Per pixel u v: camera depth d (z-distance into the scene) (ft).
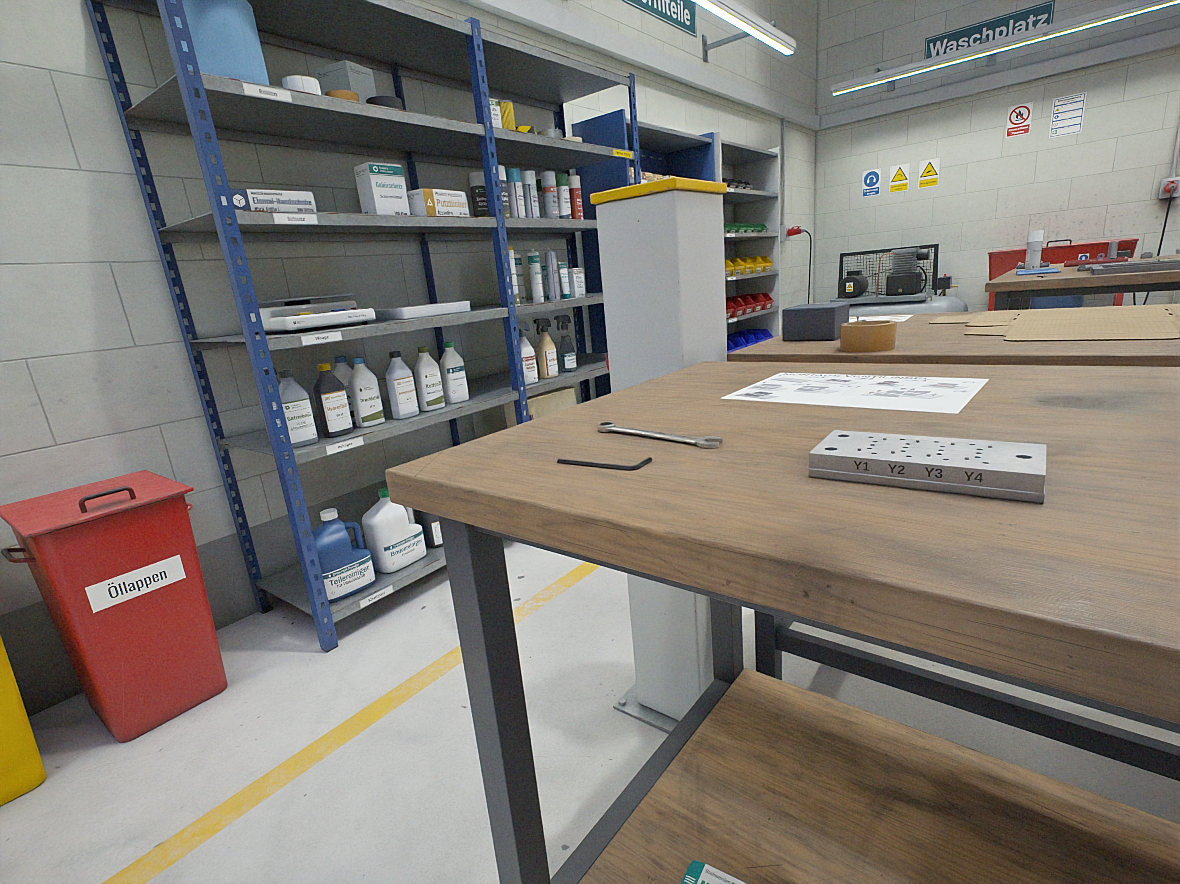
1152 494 1.414
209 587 6.862
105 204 5.842
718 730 3.763
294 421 5.972
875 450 1.672
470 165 9.078
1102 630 0.956
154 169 6.112
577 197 9.060
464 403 7.579
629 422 2.545
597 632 6.209
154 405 6.290
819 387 2.869
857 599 1.187
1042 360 3.166
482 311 7.509
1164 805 3.871
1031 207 17.162
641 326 4.058
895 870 2.840
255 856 4.078
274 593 6.872
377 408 6.750
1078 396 2.299
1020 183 17.173
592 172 10.774
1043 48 16.191
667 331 3.943
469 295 9.354
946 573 1.154
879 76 17.138
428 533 7.615
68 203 5.638
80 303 5.765
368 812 4.324
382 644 6.364
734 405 2.675
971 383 2.661
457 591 2.307
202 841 4.234
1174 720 0.929
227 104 5.752
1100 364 3.030
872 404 2.459
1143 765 3.512
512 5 9.243
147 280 6.147
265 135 6.831
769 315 16.164
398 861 3.934
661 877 2.898
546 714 5.110
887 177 19.103
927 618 1.113
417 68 8.172
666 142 12.078
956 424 2.090
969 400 2.382
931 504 1.465
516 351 8.021
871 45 18.474
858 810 3.152
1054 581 1.097
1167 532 1.236
